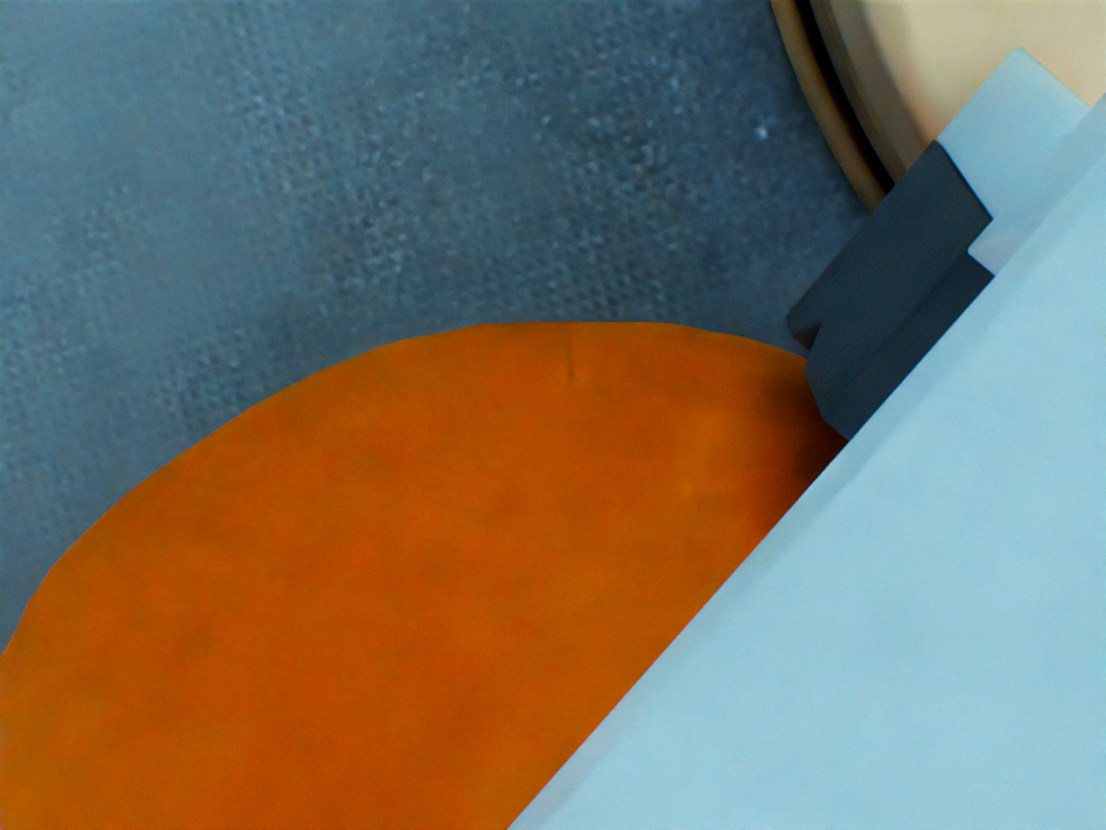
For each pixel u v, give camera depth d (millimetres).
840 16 130
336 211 144
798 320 111
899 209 109
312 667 103
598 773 63
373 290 144
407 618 102
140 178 143
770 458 108
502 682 100
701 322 144
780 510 106
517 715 99
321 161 143
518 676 100
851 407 100
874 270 106
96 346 144
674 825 57
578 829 62
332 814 99
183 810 102
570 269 144
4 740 112
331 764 100
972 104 110
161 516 114
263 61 143
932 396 61
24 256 144
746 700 58
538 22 143
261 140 143
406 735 99
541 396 111
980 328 61
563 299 144
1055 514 51
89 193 143
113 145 143
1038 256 62
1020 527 52
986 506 54
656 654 100
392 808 98
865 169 141
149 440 144
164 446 145
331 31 143
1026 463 54
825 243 144
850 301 106
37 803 107
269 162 143
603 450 108
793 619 59
